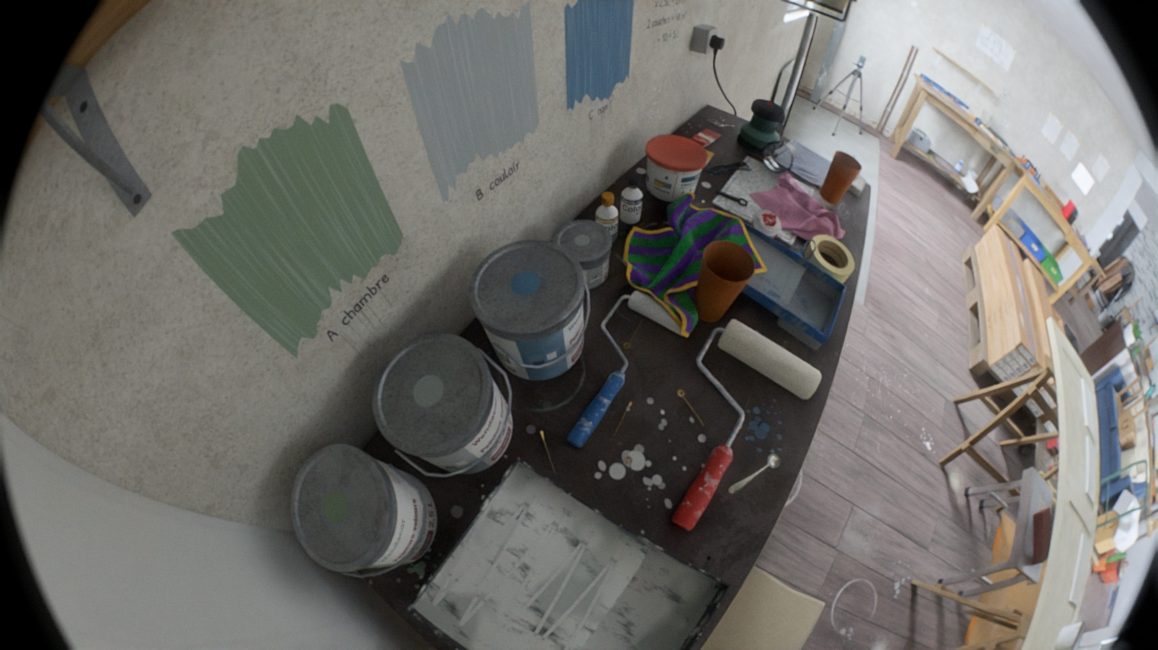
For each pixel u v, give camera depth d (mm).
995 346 1271
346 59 220
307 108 221
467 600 389
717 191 784
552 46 418
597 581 412
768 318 640
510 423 534
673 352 609
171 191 142
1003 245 1385
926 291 1692
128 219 110
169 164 128
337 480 360
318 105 228
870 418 1347
